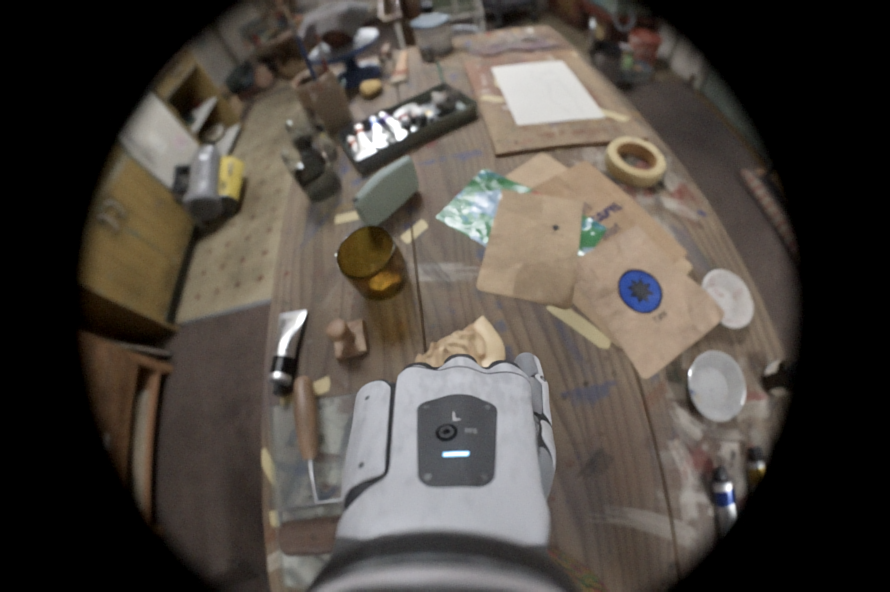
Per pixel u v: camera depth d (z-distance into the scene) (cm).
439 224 45.6
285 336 39.7
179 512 103.1
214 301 148.2
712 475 25.5
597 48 144.8
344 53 60.4
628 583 23.0
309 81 55.9
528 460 8.7
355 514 7.2
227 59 266.9
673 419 29.1
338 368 39.0
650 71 158.7
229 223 173.3
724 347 30.8
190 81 174.3
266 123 222.6
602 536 25.9
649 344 33.0
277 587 28.1
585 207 42.3
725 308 32.2
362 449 9.5
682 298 33.4
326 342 40.8
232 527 98.3
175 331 144.9
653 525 25.1
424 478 8.1
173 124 146.3
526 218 42.9
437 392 11.9
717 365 29.3
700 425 28.1
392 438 9.8
